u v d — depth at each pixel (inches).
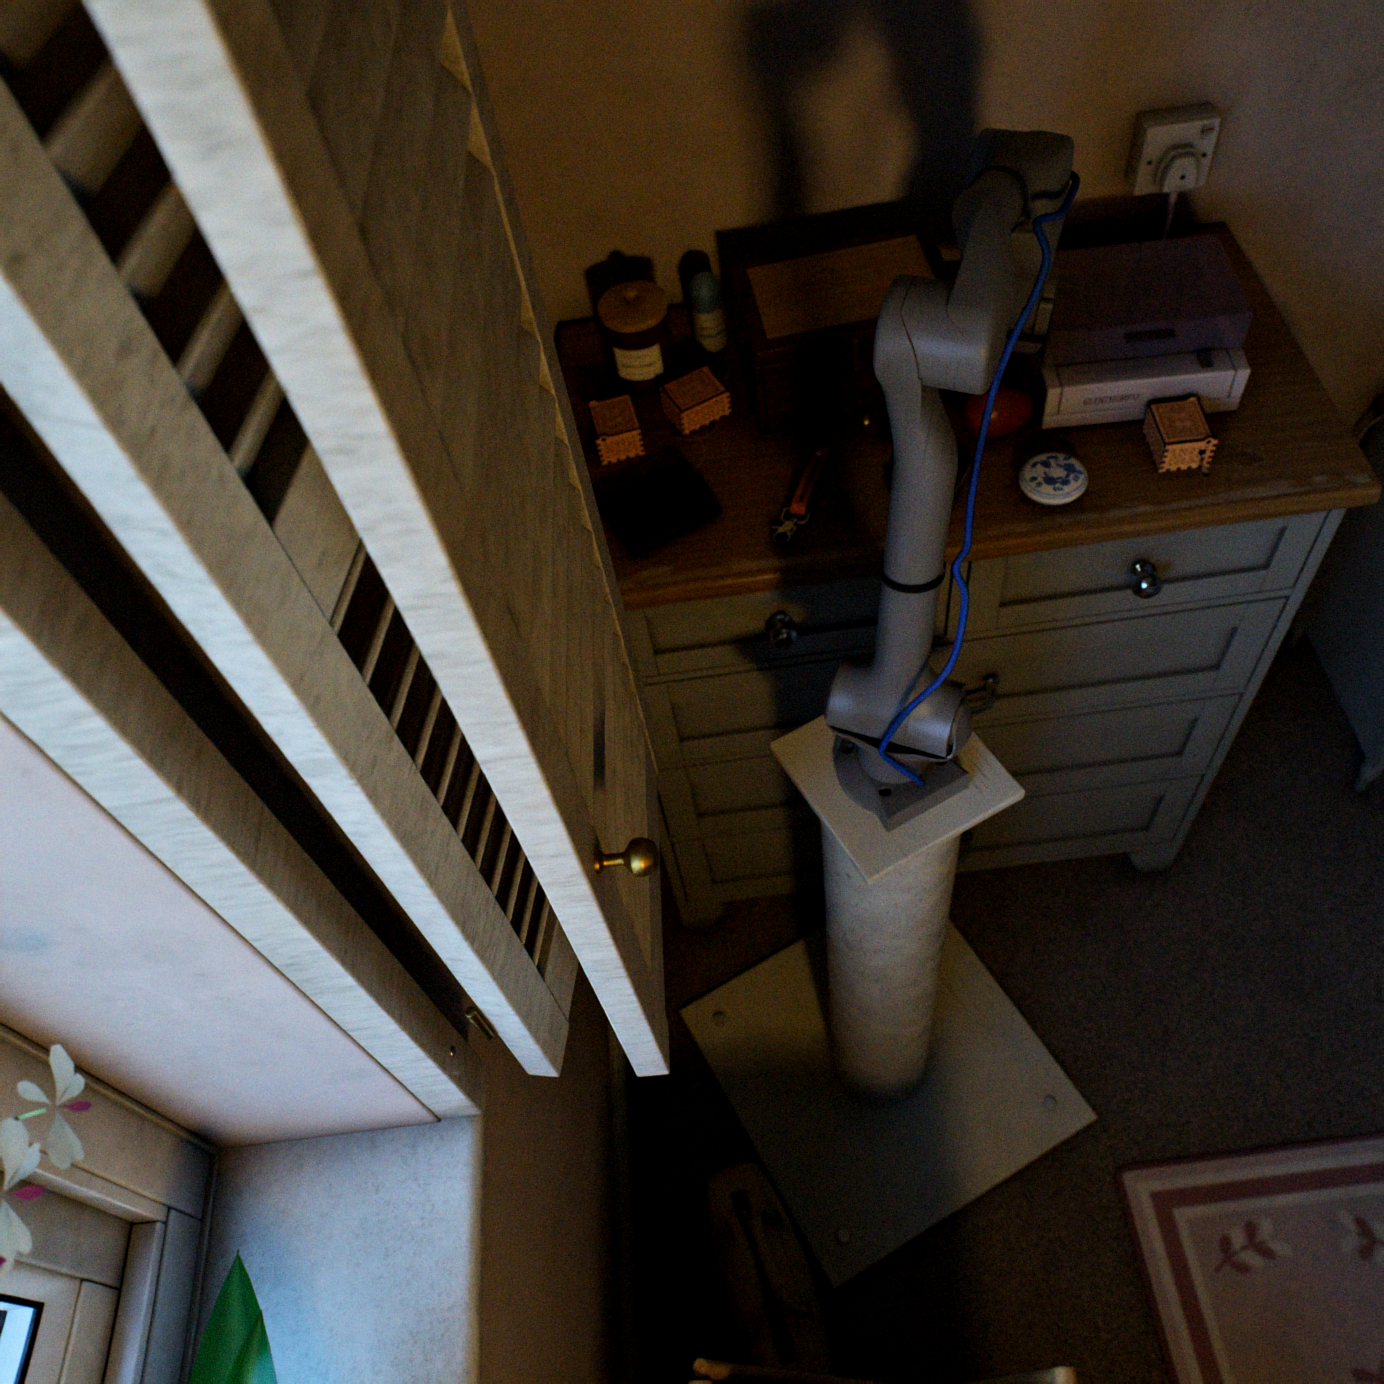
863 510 49.47
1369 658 73.54
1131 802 69.41
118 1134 30.96
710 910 76.09
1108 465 49.34
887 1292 64.72
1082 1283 63.86
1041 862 78.17
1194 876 76.44
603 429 51.99
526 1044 33.04
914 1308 64.12
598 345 57.69
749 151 53.04
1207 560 51.47
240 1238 34.32
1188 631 55.18
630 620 50.79
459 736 25.98
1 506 15.76
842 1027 61.48
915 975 52.98
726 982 75.40
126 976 25.15
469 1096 34.22
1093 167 55.15
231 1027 28.01
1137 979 73.03
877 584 50.29
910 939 49.25
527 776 20.70
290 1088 31.96
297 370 13.24
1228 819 78.44
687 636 52.59
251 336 29.08
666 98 50.75
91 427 14.07
